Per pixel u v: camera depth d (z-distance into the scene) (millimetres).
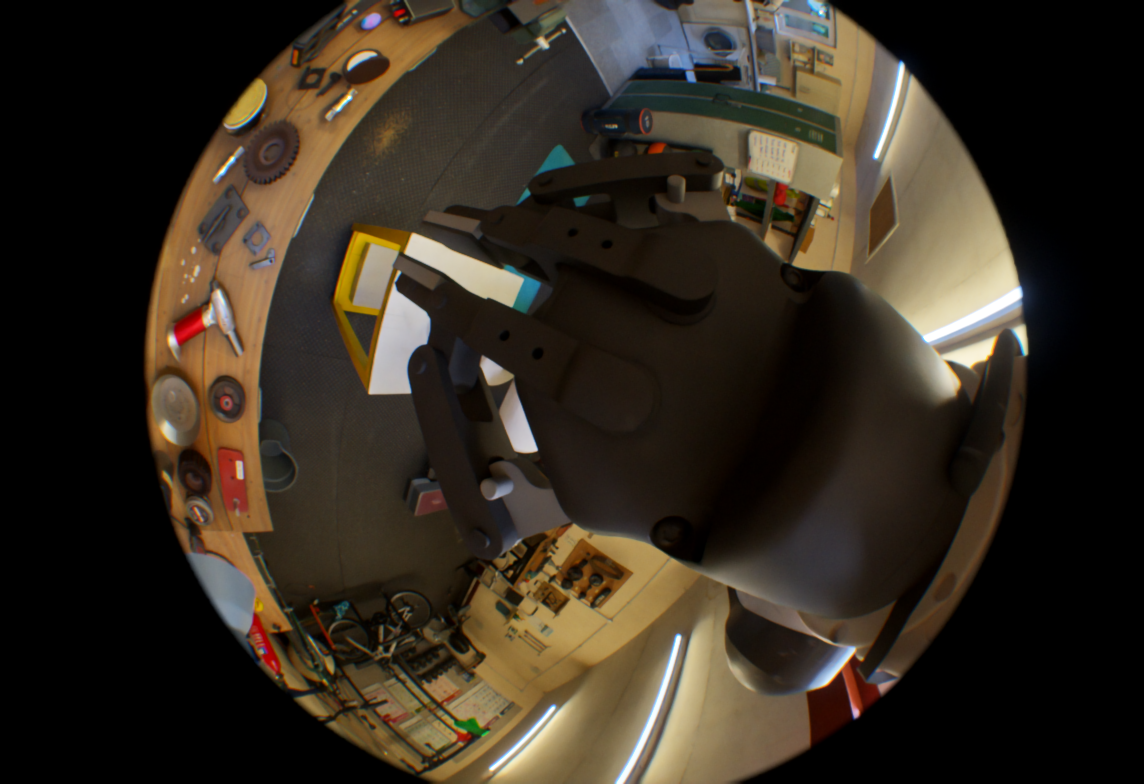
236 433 208
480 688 2254
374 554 1623
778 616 82
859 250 1745
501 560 3350
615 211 83
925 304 630
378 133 657
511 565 2931
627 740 535
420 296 79
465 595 3020
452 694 1872
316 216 649
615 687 1426
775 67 1405
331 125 175
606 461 52
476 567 3500
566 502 52
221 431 172
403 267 80
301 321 790
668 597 2372
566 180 68
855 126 1394
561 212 60
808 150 908
